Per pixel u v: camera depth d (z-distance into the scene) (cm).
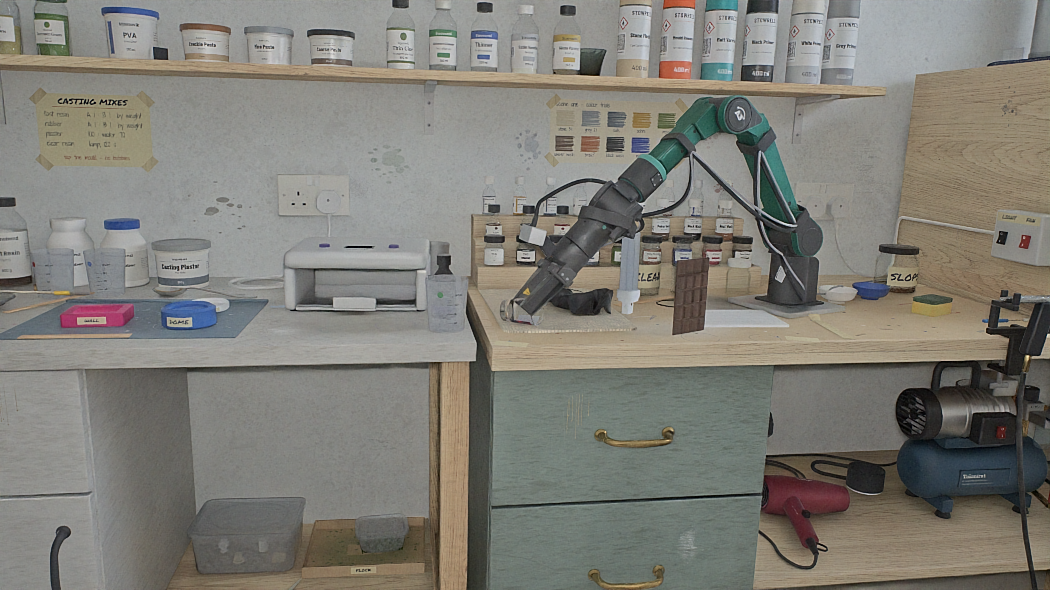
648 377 120.0
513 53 153.1
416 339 115.9
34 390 107.9
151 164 155.9
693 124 125.4
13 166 152.2
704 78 159.4
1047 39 168.7
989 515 159.2
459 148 164.5
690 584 128.9
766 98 172.4
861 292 152.5
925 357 123.8
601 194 122.3
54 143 152.4
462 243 168.8
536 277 127.2
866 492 167.0
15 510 111.0
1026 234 138.0
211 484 171.5
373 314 130.9
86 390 111.0
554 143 167.3
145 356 108.3
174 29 151.5
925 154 170.5
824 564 139.2
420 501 179.9
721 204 165.6
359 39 157.0
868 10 171.7
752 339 120.6
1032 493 161.9
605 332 122.7
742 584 130.4
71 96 151.1
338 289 144.0
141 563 133.7
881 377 191.5
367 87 159.2
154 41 142.6
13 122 150.6
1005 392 156.3
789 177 177.1
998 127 149.7
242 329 118.6
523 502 121.2
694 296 122.5
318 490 175.6
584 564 125.1
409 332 119.8
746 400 123.4
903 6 172.8
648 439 122.2
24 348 106.3
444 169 165.0
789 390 188.4
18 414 108.3
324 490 175.8
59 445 110.0
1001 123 148.9
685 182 173.6
